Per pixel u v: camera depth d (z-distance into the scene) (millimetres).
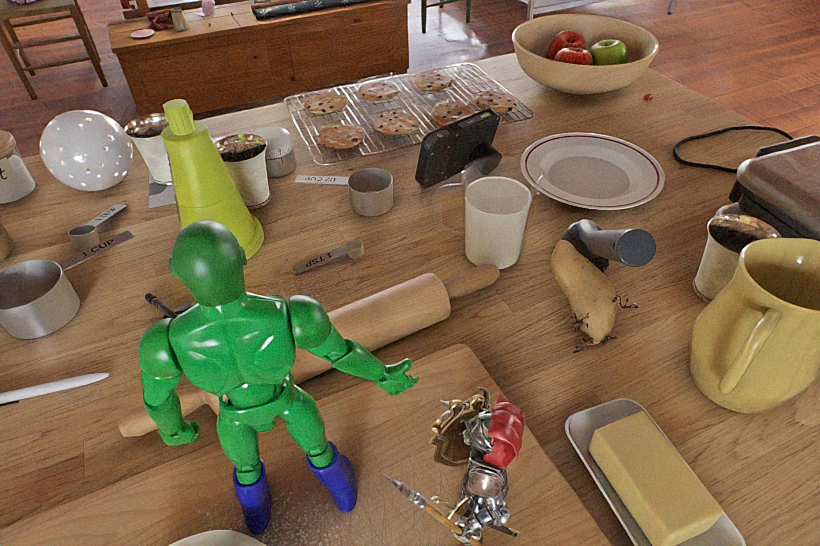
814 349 458
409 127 906
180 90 2745
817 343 455
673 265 689
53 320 612
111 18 4138
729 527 441
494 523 334
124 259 712
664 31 3780
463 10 4158
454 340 604
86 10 4283
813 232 599
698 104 1007
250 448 358
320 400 524
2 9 2893
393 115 937
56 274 648
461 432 403
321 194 813
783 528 452
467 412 387
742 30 3773
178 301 654
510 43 3659
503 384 561
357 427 502
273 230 752
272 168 833
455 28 3880
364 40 3000
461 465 442
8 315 584
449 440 405
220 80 2800
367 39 3004
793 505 466
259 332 281
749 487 478
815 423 523
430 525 437
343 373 574
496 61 1165
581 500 472
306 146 888
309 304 297
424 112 967
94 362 589
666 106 1003
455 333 612
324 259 690
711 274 616
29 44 2967
